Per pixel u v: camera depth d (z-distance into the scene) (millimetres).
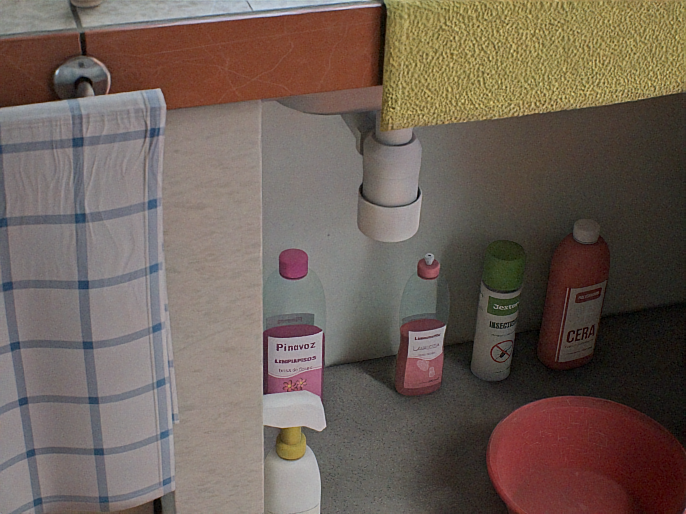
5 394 815
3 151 712
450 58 826
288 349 1597
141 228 771
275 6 787
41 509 891
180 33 762
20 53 737
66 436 852
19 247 756
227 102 800
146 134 736
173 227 864
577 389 1750
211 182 852
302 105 981
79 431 849
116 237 764
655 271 1893
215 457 1003
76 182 737
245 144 844
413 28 803
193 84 784
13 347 798
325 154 1579
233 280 907
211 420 978
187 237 872
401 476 1591
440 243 1724
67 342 801
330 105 981
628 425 1570
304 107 983
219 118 826
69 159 727
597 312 1741
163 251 801
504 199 1716
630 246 1845
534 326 1878
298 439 1334
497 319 1695
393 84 824
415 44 811
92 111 716
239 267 902
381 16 804
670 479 1511
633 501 1564
